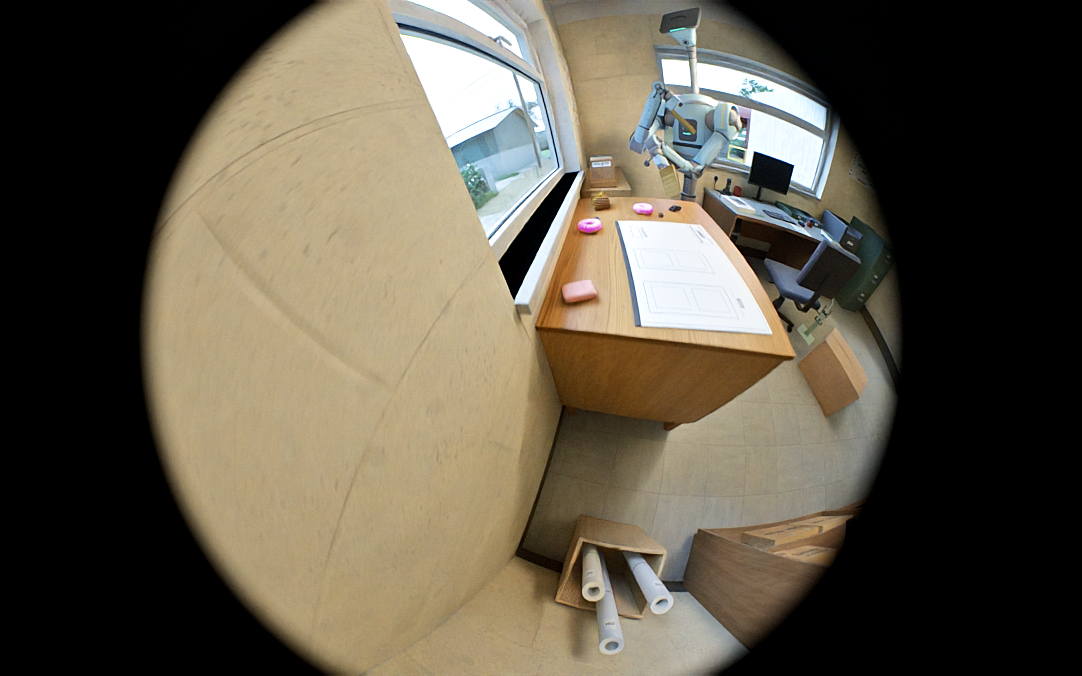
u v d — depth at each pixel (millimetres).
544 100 737
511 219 570
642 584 239
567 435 1080
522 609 281
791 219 563
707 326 339
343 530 89
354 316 124
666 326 378
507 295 358
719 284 387
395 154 119
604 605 232
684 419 691
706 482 627
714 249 469
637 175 1446
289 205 59
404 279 165
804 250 584
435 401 217
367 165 101
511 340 392
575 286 504
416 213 161
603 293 498
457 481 259
